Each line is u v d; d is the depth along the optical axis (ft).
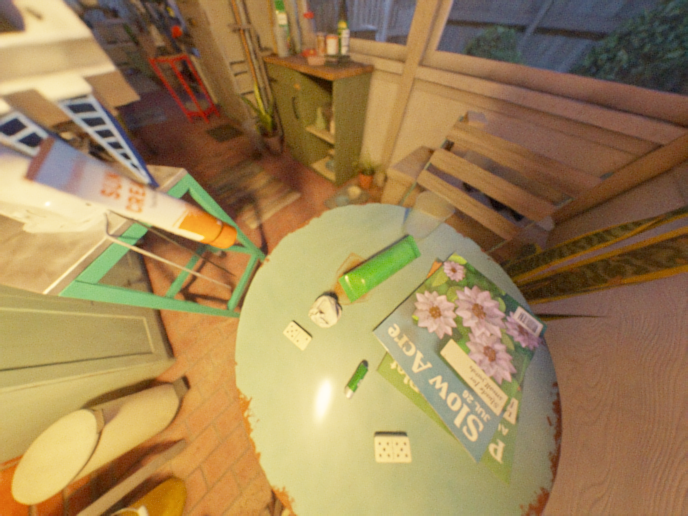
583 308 1.373
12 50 0.276
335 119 3.297
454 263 1.011
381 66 2.965
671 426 0.702
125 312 2.360
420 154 2.956
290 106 3.975
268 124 5.097
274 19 4.017
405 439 0.604
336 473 0.572
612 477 0.726
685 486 0.595
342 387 0.709
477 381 0.696
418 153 2.974
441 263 1.028
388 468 0.580
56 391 1.461
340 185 5.063
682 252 0.833
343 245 1.111
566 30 6.049
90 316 1.966
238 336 0.810
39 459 1.282
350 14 2.992
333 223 1.213
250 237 3.973
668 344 0.873
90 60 0.347
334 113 3.205
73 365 1.543
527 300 1.126
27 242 1.002
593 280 1.141
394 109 3.302
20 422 1.398
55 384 1.412
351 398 0.663
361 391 0.702
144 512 1.470
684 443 0.654
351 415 0.659
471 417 0.633
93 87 0.377
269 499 1.873
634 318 1.064
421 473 0.573
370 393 0.699
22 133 0.316
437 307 0.867
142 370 2.148
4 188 0.852
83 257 0.949
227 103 6.840
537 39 1.839
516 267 1.462
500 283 0.977
